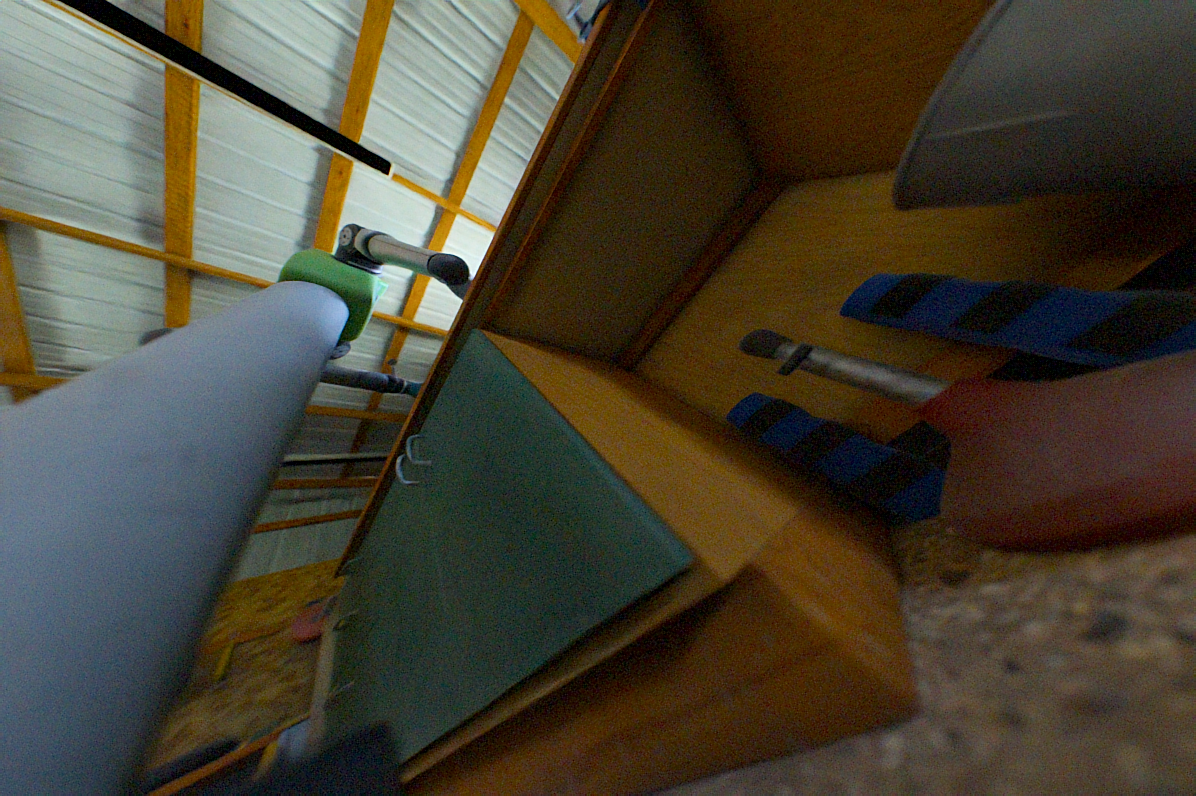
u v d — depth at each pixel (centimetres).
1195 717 9.3
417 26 139.2
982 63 24.0
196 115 131.2
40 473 13.4
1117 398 19.0
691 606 23.6
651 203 67.4
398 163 166.4
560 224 60.8
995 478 22.1
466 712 32.1
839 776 14.7
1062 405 21.2
